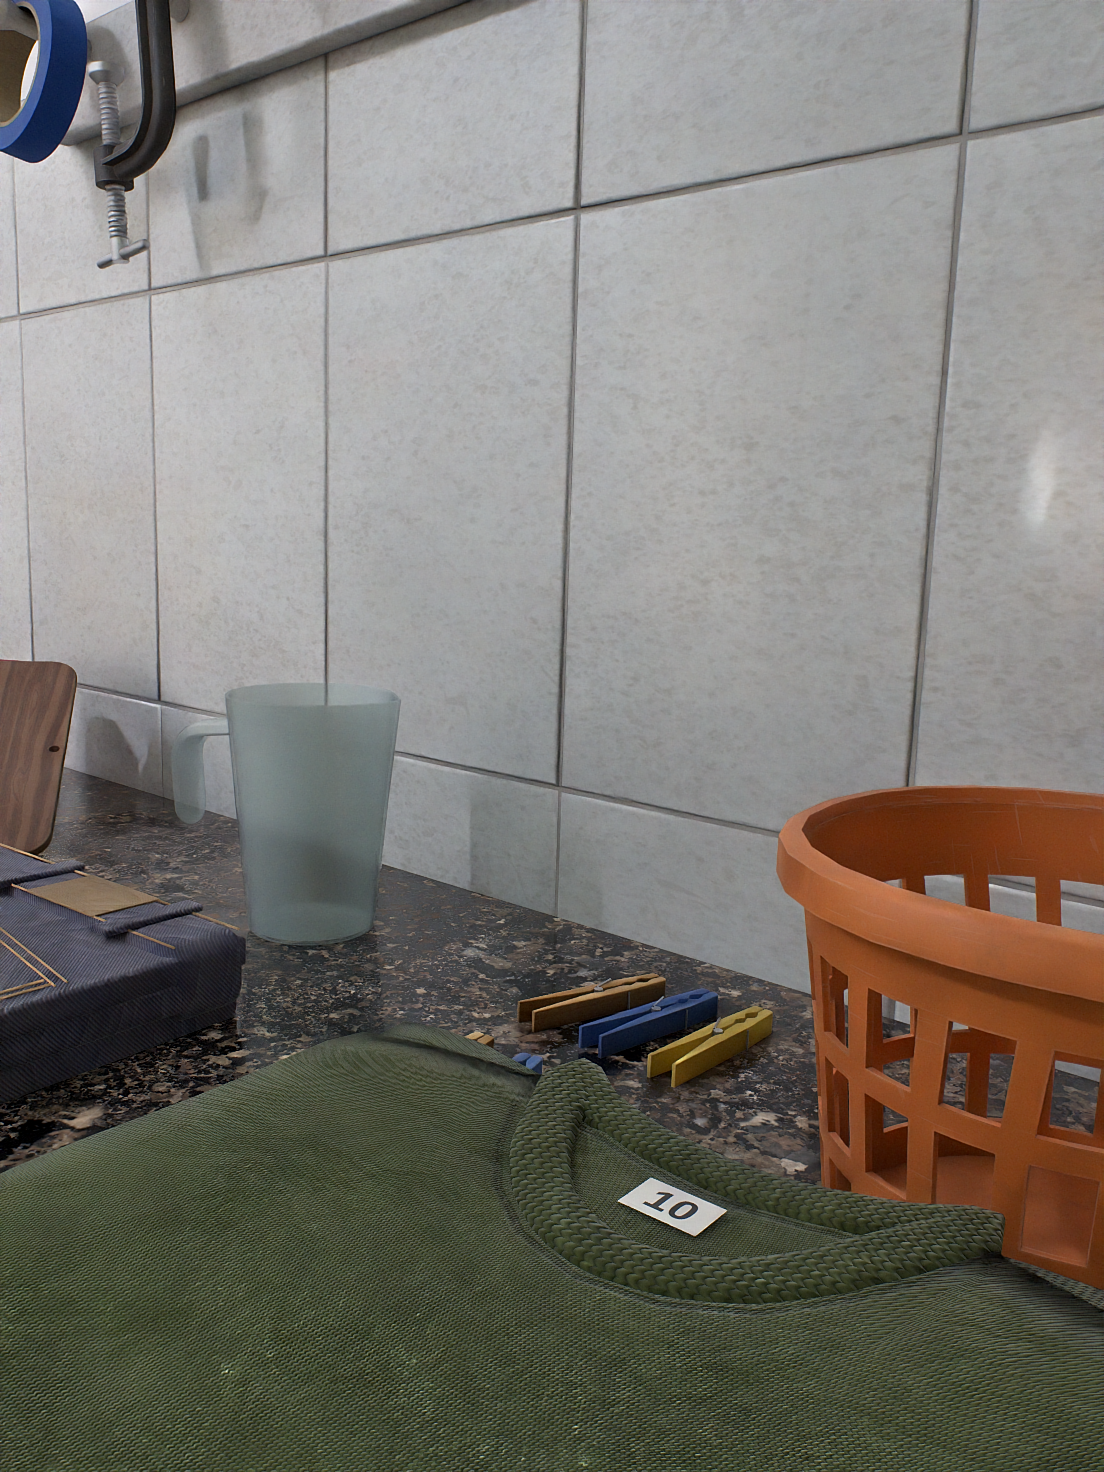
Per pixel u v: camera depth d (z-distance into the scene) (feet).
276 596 2.678
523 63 2.064
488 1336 0.705
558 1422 0.635
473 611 2.282
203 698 2.910
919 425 1.676
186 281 2.775
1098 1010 0.867
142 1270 0.734
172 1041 1.627
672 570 1.973
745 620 1.893
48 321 3.206
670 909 2.050
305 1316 0.709
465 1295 0.742
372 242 2.355
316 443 2.532
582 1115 0.983
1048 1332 0.710
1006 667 1.631
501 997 1.815
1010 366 1.586
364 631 2.494
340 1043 1.057
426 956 1.978
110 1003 1.533
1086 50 1.486
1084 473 1.540
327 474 2.529
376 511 2.431
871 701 1.768
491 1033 1.685
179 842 2.625
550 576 2.147
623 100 1.938
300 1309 0.715
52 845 2.570
